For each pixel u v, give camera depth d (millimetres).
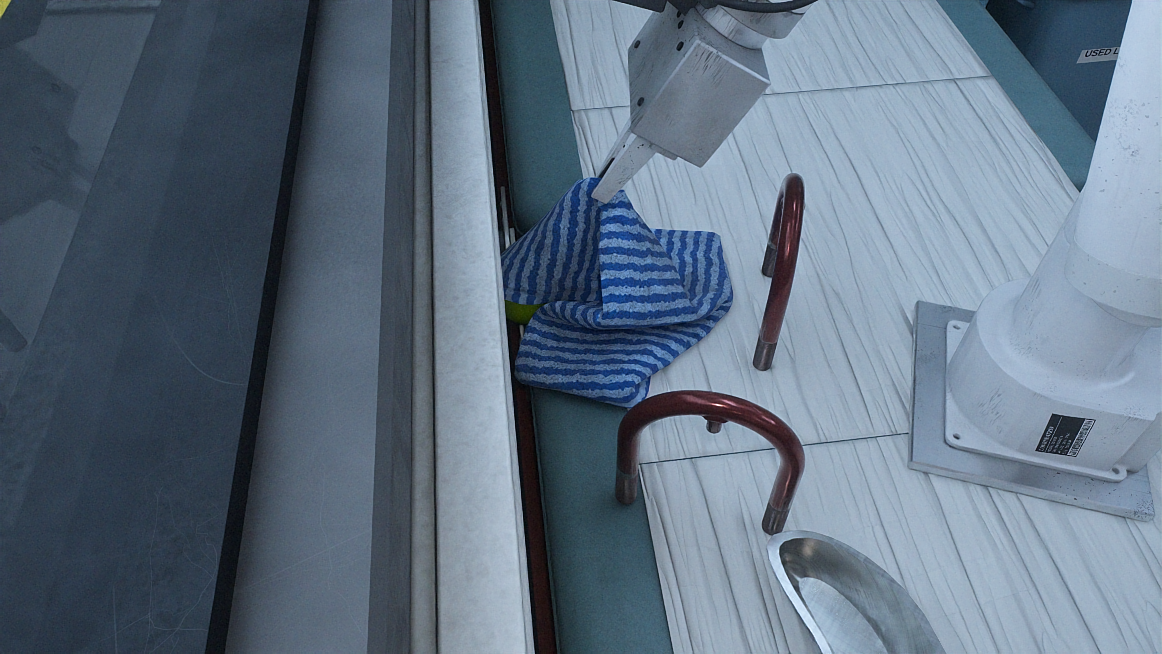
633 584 599
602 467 660
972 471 639
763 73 549
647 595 593
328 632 213
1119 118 380
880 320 750
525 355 711
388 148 338
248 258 281
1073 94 1760
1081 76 1724
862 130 924
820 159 892
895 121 934
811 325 747
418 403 350
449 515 306
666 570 602
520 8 1096
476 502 310
